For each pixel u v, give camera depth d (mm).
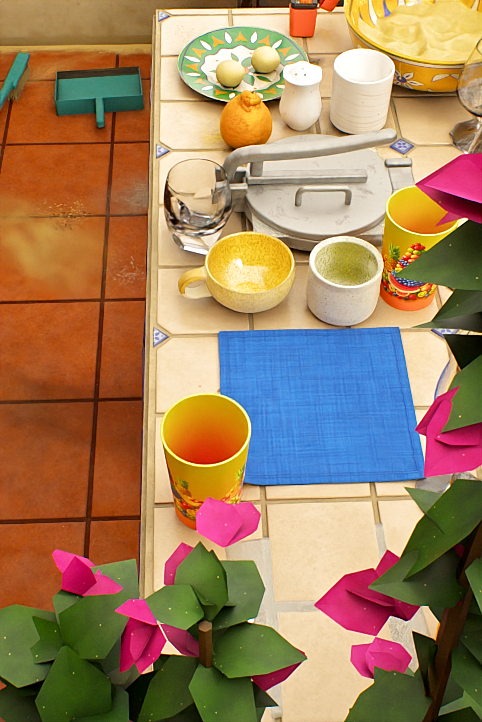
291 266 1097
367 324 1114
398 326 1113
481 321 372
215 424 918
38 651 473
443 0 1469
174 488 902
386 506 960
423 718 444
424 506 428
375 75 1326
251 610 497
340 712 831
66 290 2313
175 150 1315
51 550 1875
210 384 1056
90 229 2449
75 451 2021
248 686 482
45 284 2325
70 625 469
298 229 1153
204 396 890
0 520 1918
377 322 1116
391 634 876
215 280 1081
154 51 1480
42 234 2435
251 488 973
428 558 404
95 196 2529
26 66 2841
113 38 2959
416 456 996
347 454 997
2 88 2705
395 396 1045
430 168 1291
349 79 1262
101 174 2585
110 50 2950
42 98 2796
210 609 479
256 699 505
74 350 2196
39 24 2914
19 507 1935
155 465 989
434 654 441
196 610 474
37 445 2030
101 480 1976
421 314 1125
